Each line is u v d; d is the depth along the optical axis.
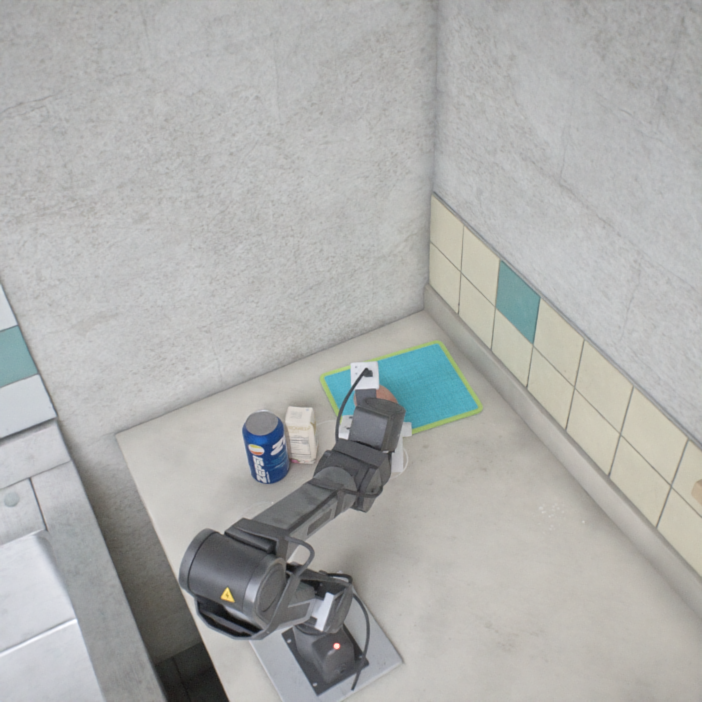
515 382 1.437
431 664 1.171
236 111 1.207
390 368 1.549
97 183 1.175
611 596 1.228
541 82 1.105
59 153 1.123
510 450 1.415
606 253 1.113
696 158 0.916
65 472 1.423
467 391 1.503
